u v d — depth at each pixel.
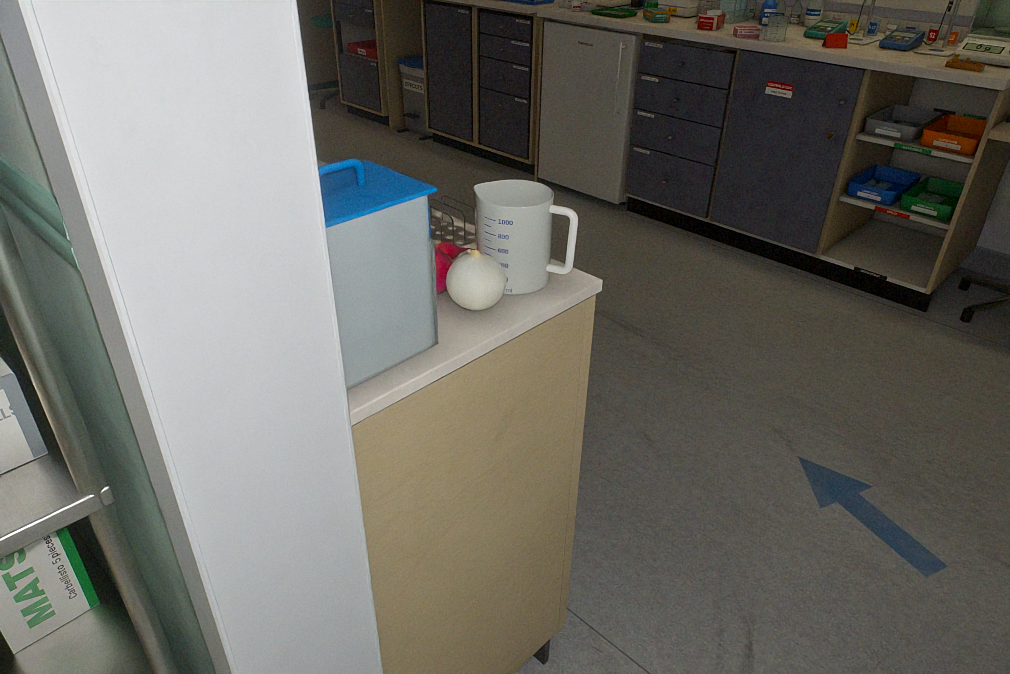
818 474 2.035
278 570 0.679
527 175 4.107
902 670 1.527
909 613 1.647
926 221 2.682
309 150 0.531
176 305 0.502
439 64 4.248
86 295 0.553
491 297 0.972
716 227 3.348
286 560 0.681
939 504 1.942
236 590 0.649
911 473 2.044
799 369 2.480
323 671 0.792
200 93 0.458
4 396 0.669
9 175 0.556
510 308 1.019
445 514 1.034
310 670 0.774
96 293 0.496
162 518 0.680
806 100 2.778
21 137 0.511
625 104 3.378
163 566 0.785
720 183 3.172
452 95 4.268
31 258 0.657
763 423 2.227
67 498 0.668
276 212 0.531
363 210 0.760
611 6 3.542
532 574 1.317
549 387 1.107
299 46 0.493
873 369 2.486
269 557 0.663
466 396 0.961
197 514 0.585
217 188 0.491
